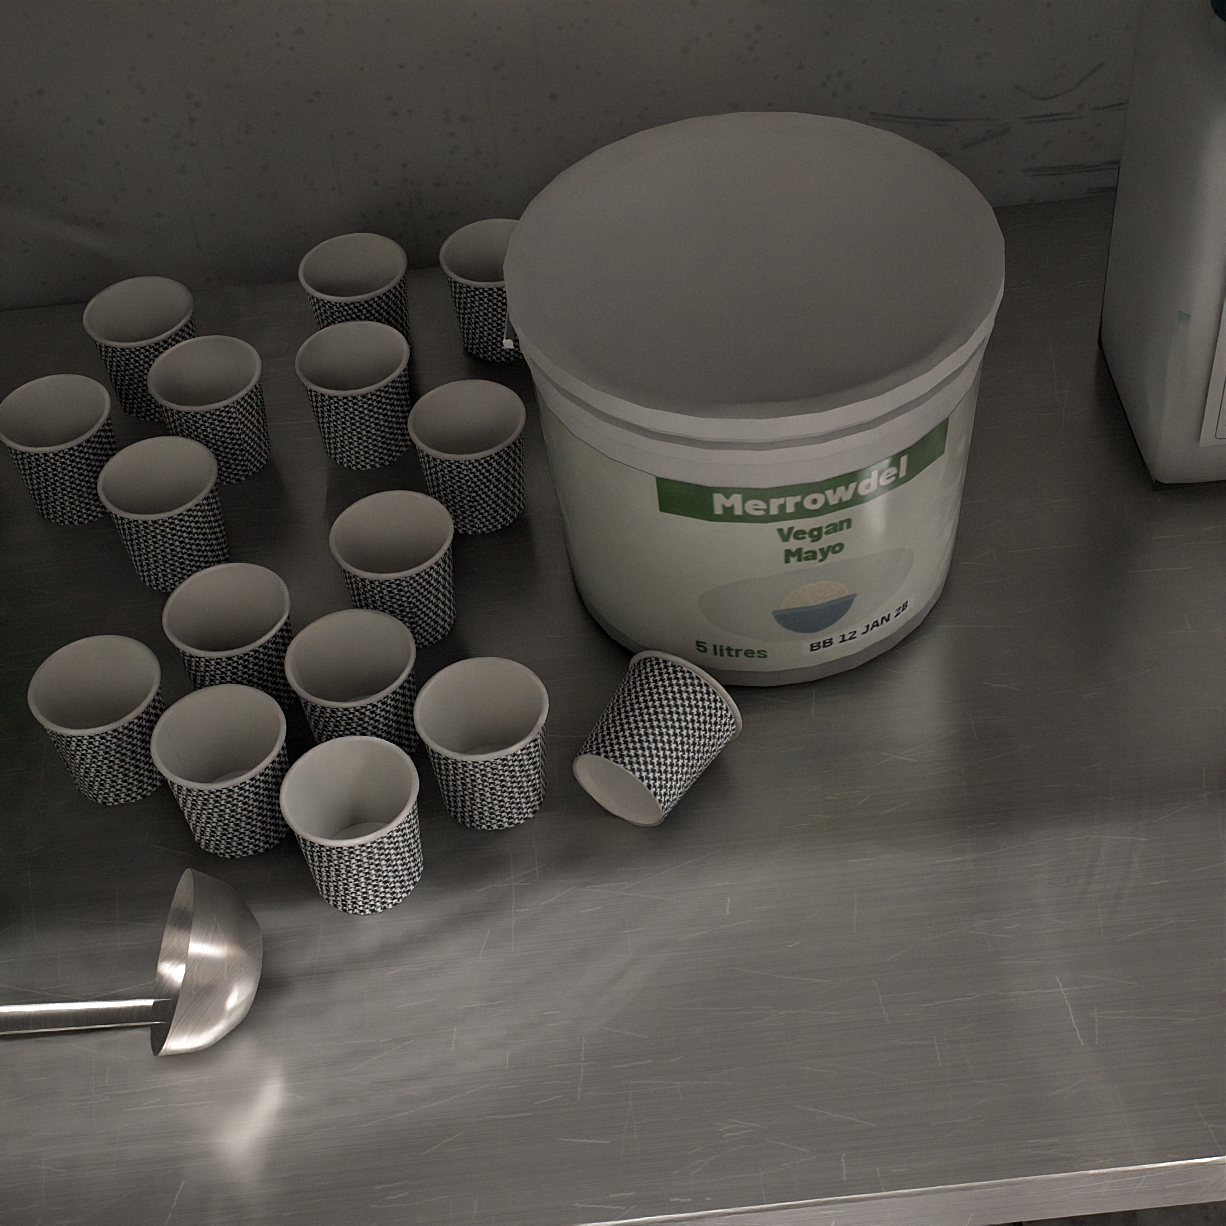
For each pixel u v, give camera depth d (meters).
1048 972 0.924
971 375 0.966
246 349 1.163
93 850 1.007
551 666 1.067
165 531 1.085
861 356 0.926
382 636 1.025
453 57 1.234
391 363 1.180
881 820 0.987
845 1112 0.884
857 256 0.974
